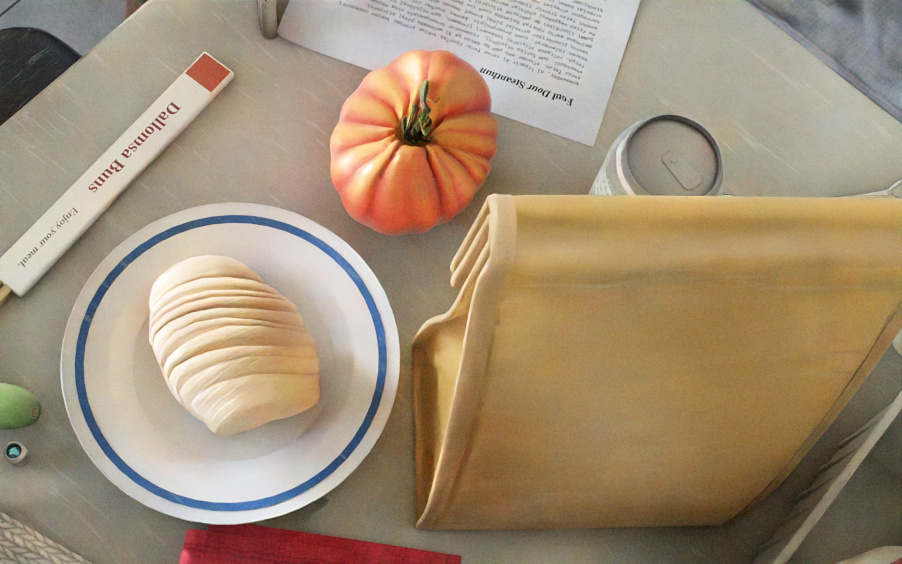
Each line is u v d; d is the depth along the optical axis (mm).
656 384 566
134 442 729
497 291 497
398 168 741
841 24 889
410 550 736
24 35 1146
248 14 845
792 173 847
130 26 834
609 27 869
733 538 759
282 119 822
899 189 851
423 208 747
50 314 763
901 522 769
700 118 854
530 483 647
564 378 557
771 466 653
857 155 856
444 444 615
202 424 746
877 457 781
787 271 477
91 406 731
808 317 531
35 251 768
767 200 470
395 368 755
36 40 1145
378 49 846
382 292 770
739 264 468
